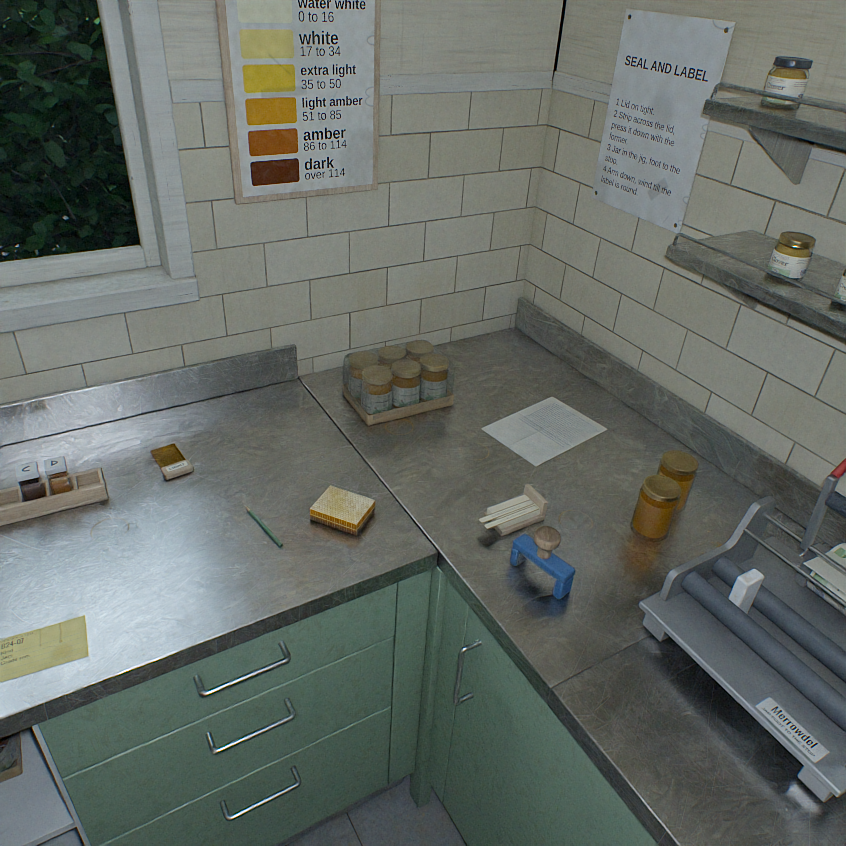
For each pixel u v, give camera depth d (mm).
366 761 1501
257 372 1615
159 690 1067
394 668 1371
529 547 1166
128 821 1191
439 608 1297
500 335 1933
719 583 1121
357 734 1425
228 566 1166
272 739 1283
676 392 1543
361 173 1497
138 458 1392
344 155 1457
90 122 2186
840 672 949
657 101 1396
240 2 1218
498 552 1228
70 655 1006
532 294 1902
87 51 1901
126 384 1467
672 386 1549
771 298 1047
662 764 918
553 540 1116
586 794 1020
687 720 974
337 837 1631
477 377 1734
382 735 1479
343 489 1305
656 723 967
